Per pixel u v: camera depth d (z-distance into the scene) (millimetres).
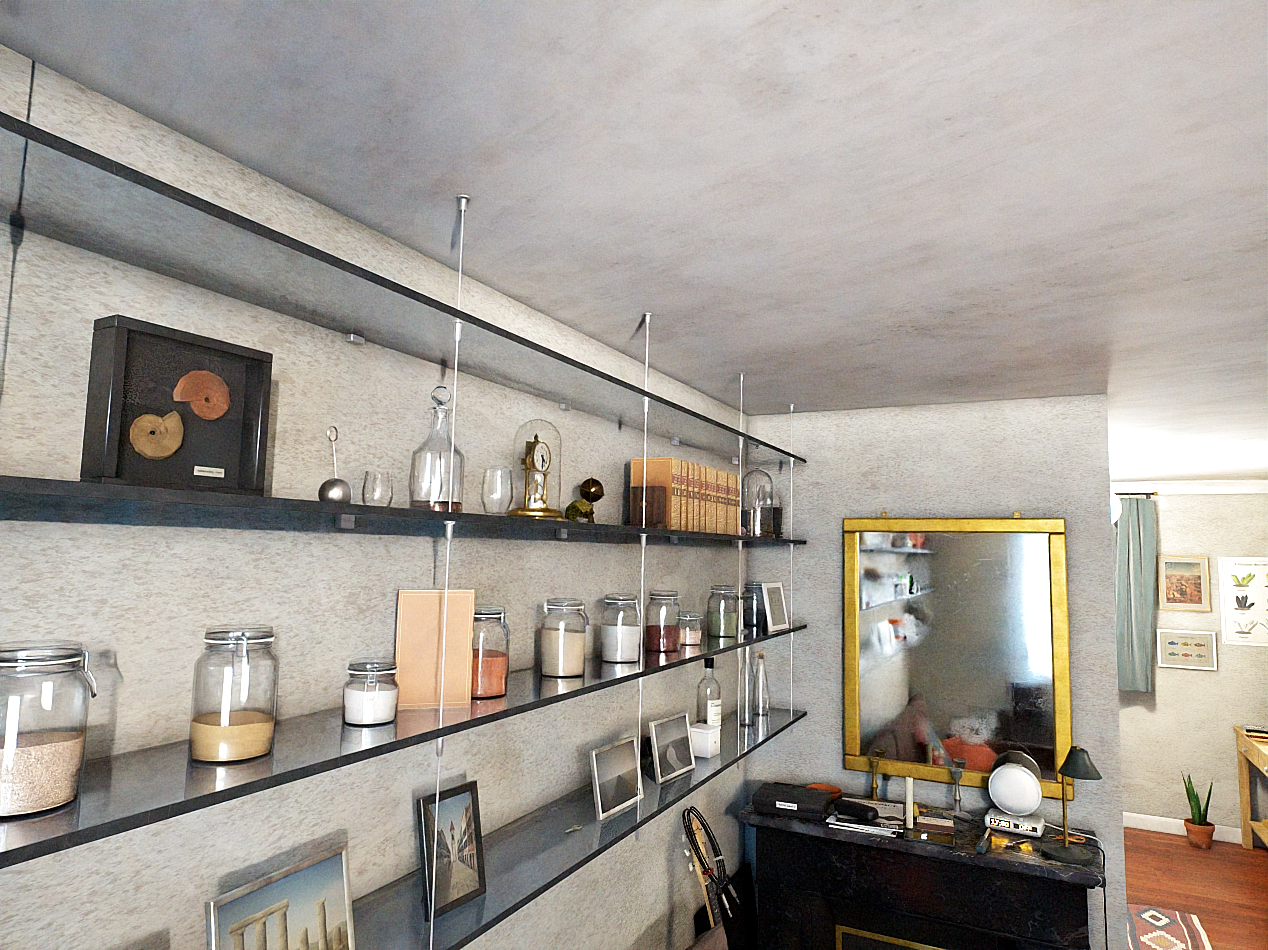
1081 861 2338
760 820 2705
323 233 1347
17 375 935
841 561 3099
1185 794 5494
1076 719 2693
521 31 886
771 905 2729
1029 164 1160
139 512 1058
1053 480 2794
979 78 955
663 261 1579
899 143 1109
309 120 1081
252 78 986
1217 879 4716
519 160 1180
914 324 1971
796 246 1488
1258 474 5115
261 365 1058
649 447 2470
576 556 2061
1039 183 1218
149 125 1084
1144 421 3268
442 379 1610
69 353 986
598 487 1917
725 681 3013
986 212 1324
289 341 1279
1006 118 1041
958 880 2471
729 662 3058
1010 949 2435
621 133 1098
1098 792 2644
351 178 1249
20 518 934
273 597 1240
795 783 3096
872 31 873
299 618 1283
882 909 2560
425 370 1565
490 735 1719
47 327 965
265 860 1215
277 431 1255
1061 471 2785
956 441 2951
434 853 1206
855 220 1367
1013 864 2353
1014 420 2869
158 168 1093
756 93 996
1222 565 5524
